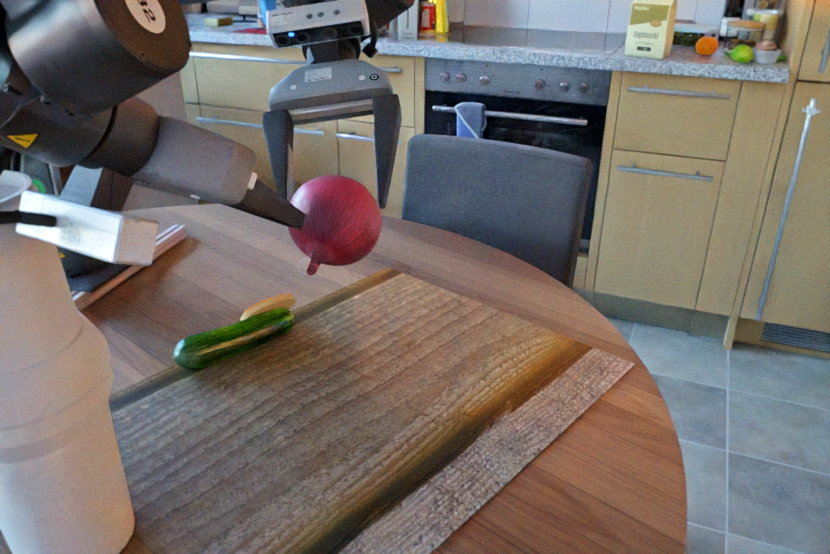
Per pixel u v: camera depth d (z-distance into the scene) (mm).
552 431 692
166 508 594
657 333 2366
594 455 664
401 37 2293
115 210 386
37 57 296
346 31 628
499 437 683
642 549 562
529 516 593
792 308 2136
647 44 2005
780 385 2094
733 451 1820
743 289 2171
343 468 641
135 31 296
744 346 2295
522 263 1058
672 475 640
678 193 2126
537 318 904
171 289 970
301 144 2568
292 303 867
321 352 821
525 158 1264
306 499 605
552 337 856
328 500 604
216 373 779
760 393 2056
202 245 1109
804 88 1883
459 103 2273
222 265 1042
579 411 722
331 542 562
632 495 616
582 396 746
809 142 1932
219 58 2481
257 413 714
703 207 2115
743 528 1581
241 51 2502
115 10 288
